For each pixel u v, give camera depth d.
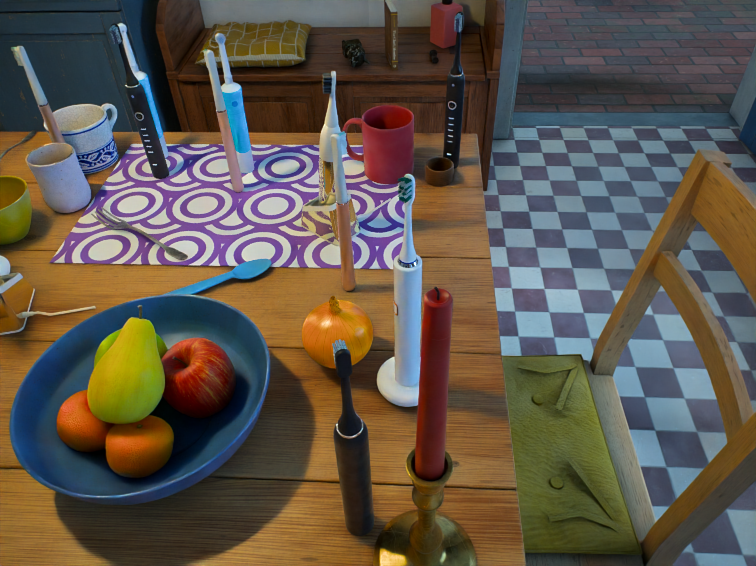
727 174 0.754
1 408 0.681
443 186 0.974
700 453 1.453
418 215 0.919
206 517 0.580
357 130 2.150
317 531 0.567
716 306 1.804
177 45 2.053
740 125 2.530
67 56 1.973
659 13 3.523
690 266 1.935
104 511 0.588
